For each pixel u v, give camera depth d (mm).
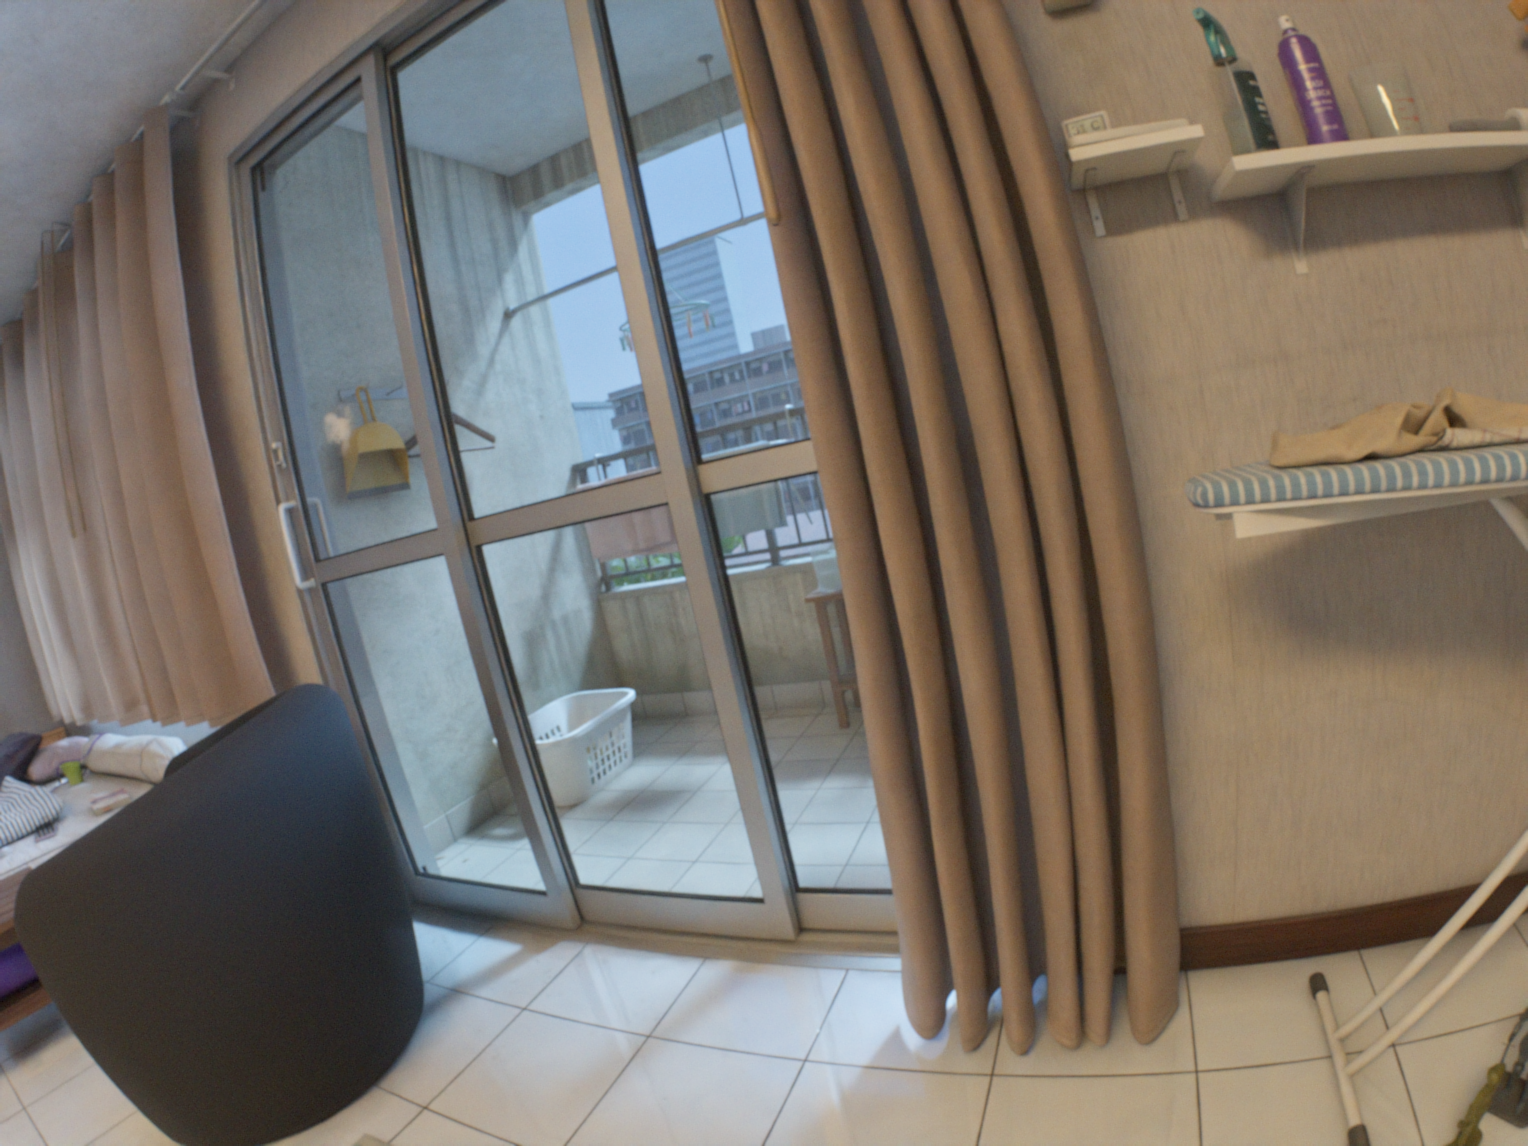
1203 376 867
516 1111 1024
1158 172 821
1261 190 757
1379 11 630
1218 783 960
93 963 771
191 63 1373
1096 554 815
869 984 1218
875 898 1345
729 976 1324
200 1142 867
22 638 2735
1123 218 861
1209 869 987
